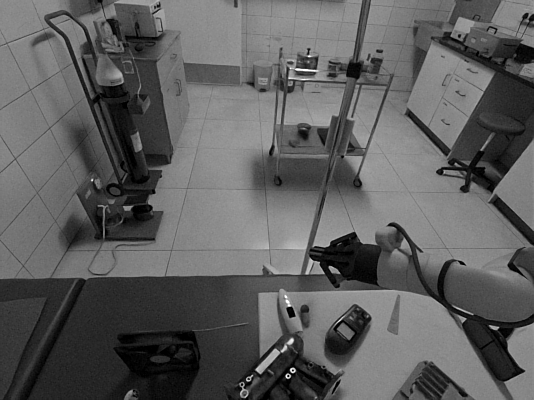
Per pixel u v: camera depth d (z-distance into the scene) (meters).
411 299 0.770
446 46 2.708
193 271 1.595
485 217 2.144
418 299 0.771
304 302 0.739
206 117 3.042
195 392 0.573
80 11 1.749
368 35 3.634
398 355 0.656
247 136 2.800
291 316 0.674
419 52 3.816
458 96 2.581
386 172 2.505
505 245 1.937
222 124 2.950
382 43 3.709
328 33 3.588
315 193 2.205
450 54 2.687
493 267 0.386
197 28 3.322
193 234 1.799
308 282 0.792
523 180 1.970
